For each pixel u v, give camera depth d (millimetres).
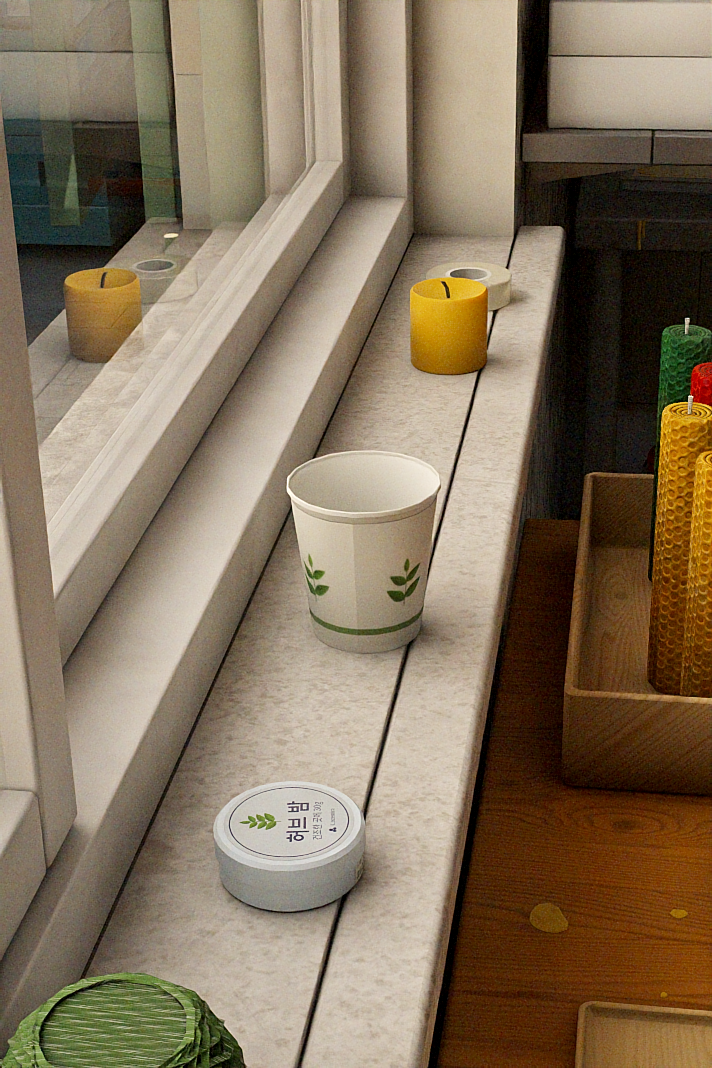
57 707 589
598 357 2175
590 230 2075
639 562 1378
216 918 633
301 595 856
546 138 1423
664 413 1127
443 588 861
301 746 734
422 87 1364
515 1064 889
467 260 1348
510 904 1005
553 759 1139
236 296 1037
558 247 1379
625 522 1389
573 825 1073
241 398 987
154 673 713
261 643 814
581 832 1066
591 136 1417
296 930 626
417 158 1389
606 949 968
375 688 776
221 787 708
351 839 637
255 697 771
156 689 701
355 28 1320
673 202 2121
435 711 758
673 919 990
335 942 623
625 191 2169
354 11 1315
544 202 1863
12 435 533
